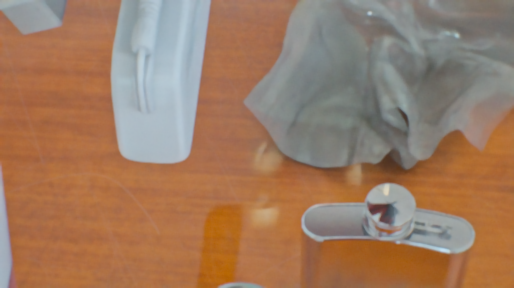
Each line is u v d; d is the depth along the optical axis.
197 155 0.821
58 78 0.860
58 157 0.823
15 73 0.863
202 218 0.794
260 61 0.865
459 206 0.795
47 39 0.880
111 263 0.777
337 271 0.688
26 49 0.875
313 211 0.670
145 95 0.597
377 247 0.665
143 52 0.589
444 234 0.659
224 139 0.828
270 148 0.823
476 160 0.814
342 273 0.690
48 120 0.840
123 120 0.624
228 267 0.773
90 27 0.885
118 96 0.613
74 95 0.852
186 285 0.767
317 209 0.670
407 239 0.659
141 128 0.627
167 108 0.616
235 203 0.800
